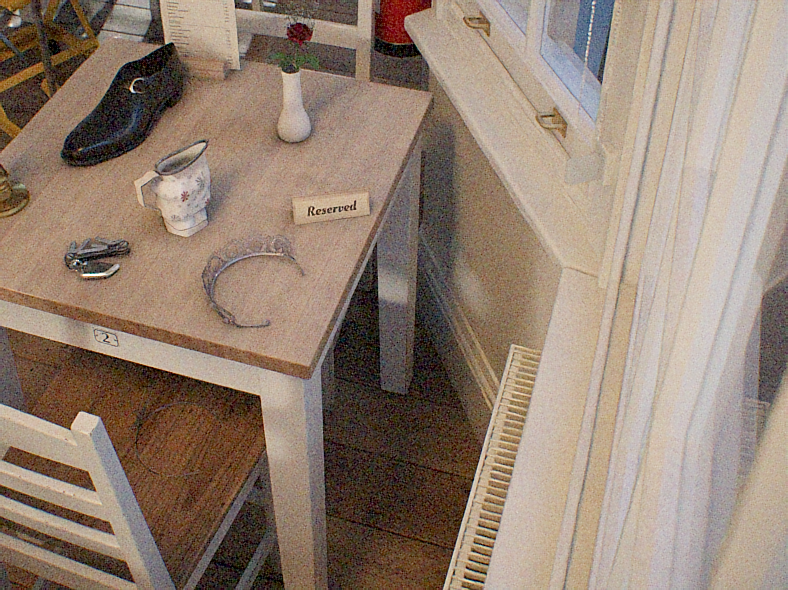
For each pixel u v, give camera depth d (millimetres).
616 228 1440
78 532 1442
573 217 1635
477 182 2069
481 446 2287
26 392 2419
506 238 1968
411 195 2028
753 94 529
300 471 1650
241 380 1570
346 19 3688
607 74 1356
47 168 1812
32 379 2449
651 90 1255
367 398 2399
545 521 1221
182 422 1768
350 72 3440
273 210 1719
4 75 3460
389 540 2117
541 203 1662
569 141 1662
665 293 1006
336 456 2277
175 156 1642
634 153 1317
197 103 1955
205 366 1578
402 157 1822
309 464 1637
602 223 1524
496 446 1397
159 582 1471
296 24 1746
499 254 2021
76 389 1824
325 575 1910
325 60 3486
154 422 1768
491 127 1818
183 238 1669
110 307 1554
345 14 3716
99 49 2106
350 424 2342
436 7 2079
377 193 1749
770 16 502
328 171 1795
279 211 1717
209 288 1570
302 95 1970
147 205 1617
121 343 1613
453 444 2296
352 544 2110
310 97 1965
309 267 1615
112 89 1859
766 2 501
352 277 1611
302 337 1505
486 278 2121
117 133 1825
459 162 2153
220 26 1966
